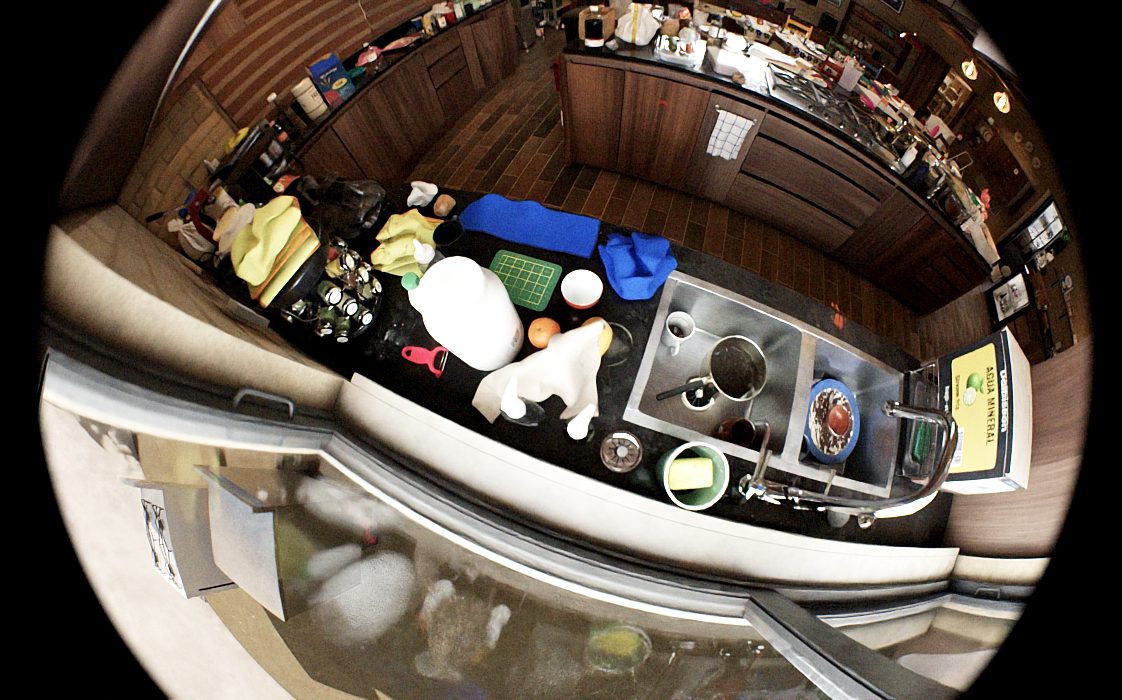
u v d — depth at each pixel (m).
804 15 2.128
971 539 0.279
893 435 0.582
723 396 0.793
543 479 0.506
